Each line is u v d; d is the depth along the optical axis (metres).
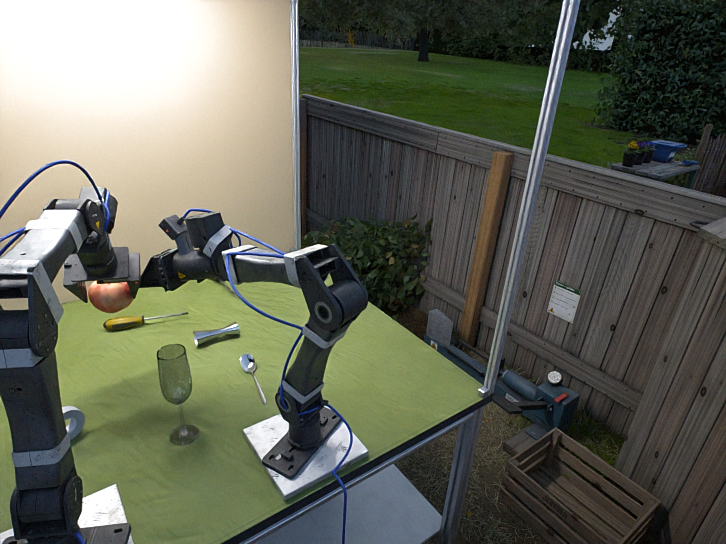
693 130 8.815
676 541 1.534
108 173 1.365
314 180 3.543
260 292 1.549
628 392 1.990
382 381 1.173
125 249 0.969
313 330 0.789
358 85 14.202
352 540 1.359
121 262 0.953
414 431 1.027
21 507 0.666
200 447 0.961
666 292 1.797
